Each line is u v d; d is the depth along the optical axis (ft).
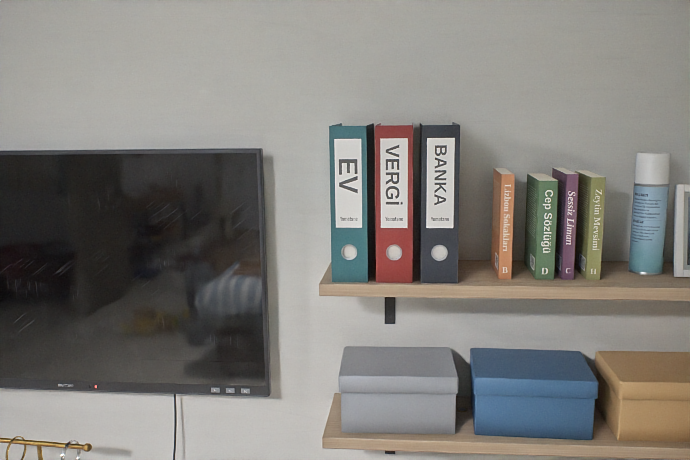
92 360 5.102
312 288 5.038
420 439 4.424
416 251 4.912
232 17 4.727
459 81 4.663
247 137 4.875
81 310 5.034
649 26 4.480
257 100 4.818
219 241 4.833
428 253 4.221
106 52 4.857
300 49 4.724
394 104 4.733
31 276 5.022
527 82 4.621
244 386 5.023
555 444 4.332
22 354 5.149
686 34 4.467
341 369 4.550
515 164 4.731
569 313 4.890
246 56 4.768
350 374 4.463
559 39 4.550
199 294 4.922
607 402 4.581
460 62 4.639
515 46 4.585
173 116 4.897
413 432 4.493
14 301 5.073
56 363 5.136
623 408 4.316
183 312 4.960
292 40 4.718
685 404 4.280
